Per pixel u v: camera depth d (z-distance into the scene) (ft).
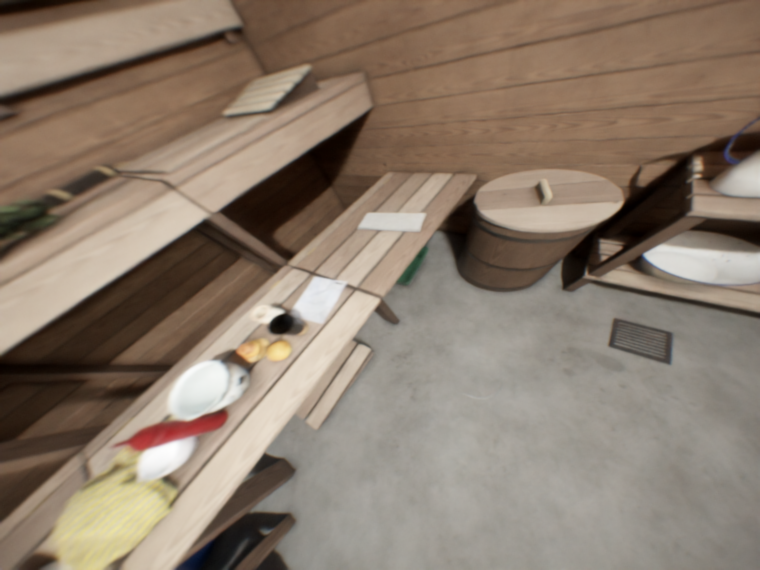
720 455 2.019
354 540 2.231
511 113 2.281
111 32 1.919
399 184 3.409
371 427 2.808
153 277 3.055
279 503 2.554
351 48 2.350
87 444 1.923
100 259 1.468
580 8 1.544
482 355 3.027
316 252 2.833
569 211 2.032
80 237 1.358
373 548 2.167
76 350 2.750
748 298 2.221
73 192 1.504
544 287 3.425
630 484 2.038
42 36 1.696
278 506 2.539
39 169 2.006
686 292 2.387
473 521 2.123
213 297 3.887
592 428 2.327
